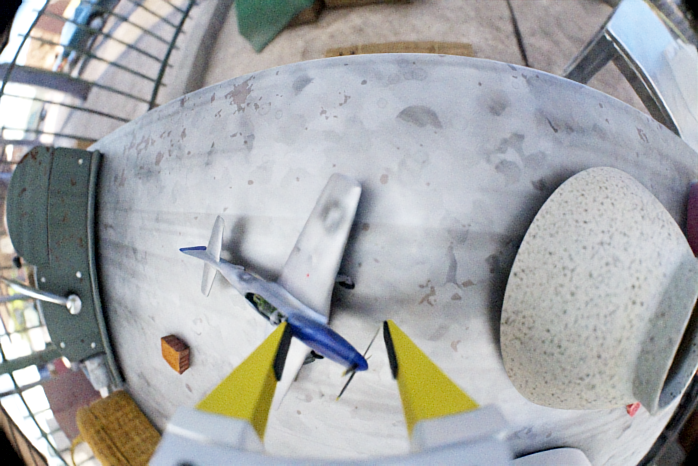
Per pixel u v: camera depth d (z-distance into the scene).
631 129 0.090
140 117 0.194
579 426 0.103
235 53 1.060
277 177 0.151
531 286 0.093
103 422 0.159
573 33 0.636
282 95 0.149
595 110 0.100
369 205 0.139
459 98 0.124
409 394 0.070
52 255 0.148
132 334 0.213
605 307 0.057
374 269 0.140
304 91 0.145
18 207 0.084
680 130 0.102
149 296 0.194
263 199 0.154
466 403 0.062
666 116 0.121
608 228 0.066
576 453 0.090
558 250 0.084
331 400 0.150
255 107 0.154
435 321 0.133
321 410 0.152
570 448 0.099
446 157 0.128
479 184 0.125
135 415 0.223
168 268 0.182
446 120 0.127
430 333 0.134
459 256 0.129
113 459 0.117
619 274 0.055
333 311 0.146
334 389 0.149
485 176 0.123
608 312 0.056
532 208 0.118
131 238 0.199
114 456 0.124
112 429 0.162
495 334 0.125
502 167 0.121
